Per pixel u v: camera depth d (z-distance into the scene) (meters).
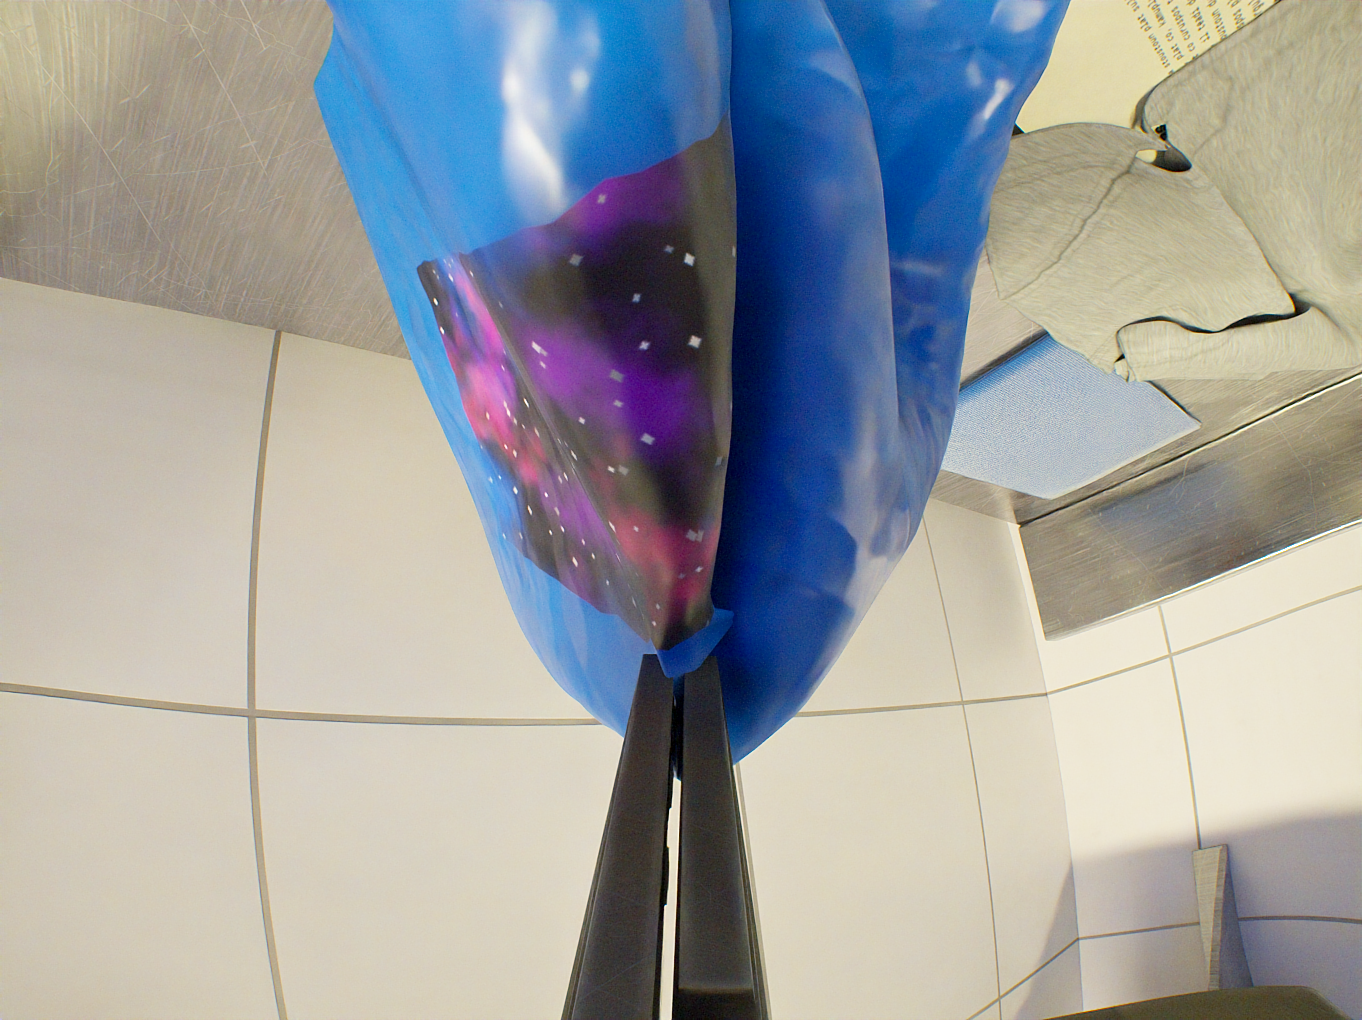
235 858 0.196
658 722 0.087
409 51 0.067
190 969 0.172
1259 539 0.399
